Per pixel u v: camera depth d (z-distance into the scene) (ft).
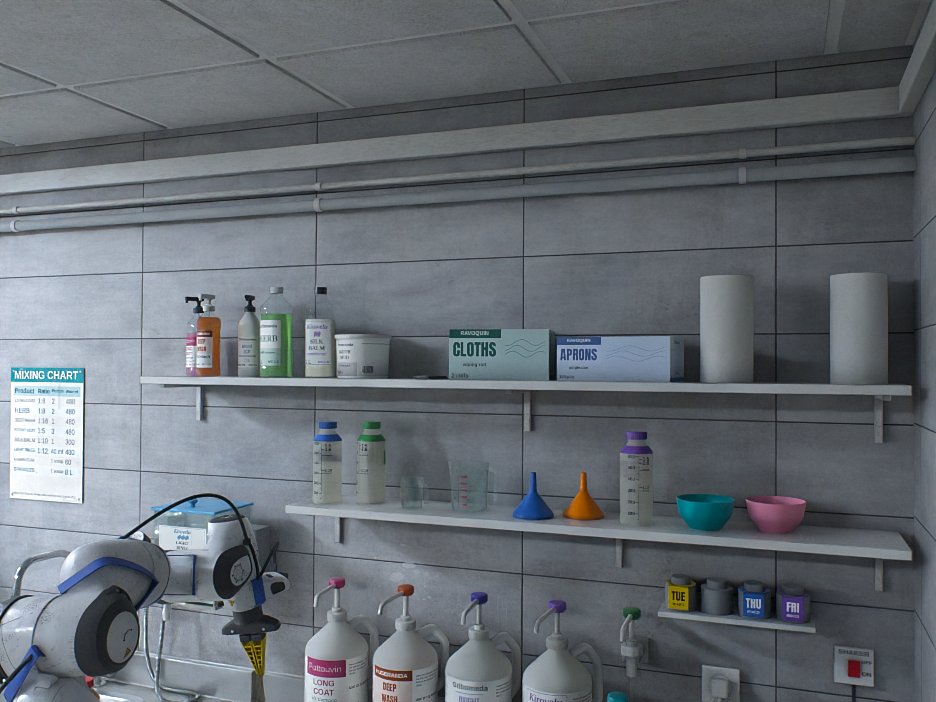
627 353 6.172
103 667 3.768
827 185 6.259
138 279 8.467
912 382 6.044
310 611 7.725
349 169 7.654
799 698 6.273
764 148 6.293
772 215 6.390
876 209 6.142
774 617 6.164
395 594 6.775
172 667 8.162
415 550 7.370
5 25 5.759
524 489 7.035
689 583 6.359
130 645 3.876
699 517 5.970
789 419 6.326
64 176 8.687
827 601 6.216
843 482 6.191
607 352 6.239
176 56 6.324
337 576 7.633
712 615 6.205
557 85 6.989
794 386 5.675
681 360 6.367
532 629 6.993
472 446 7.201
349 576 7.591
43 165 8.926
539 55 6.309
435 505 7.060
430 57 6.317
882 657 6.084
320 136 7.764
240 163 7.939
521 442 7.050
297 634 7.768
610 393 6.797
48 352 8.863
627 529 6.068
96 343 8.641
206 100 7.378
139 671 8.299
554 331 6.966
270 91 7.125
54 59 6.399
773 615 6.213
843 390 5.570
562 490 6.922
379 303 7.528
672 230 6.647
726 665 6.456
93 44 6.094
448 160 7.318
